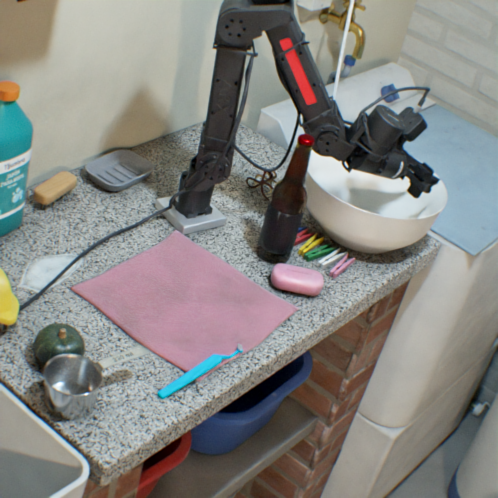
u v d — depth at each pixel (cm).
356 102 227.1
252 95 218.5
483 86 254.0
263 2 158.5
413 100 241.1
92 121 179.3
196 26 188.7
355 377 200.9
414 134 168.5
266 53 213.8
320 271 172.3
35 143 170.0
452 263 192.3
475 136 232.5
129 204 176.2
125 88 181.8
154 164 189.1
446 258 192.1
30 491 135.4
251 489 229.1
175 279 160.7
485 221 199.8
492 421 233.1
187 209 172.9
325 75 240.1
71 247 162.1
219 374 145.1
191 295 158.3
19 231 162.5
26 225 164.2
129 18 171.9
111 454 127.5
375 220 169.2
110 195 177.2
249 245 174.0
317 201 174.0
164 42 183.6
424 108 239.2
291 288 163.7
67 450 126.6
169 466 169.4
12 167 152.9
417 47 262.6
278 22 151.7
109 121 183.3
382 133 162.7
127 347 145.4
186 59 192.0
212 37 194.8
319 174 189.0
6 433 134.7
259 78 217.0
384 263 178.8
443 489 255.1
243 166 195.9
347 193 192.1
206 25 191.1
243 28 153.3
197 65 196.0
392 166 169.8
